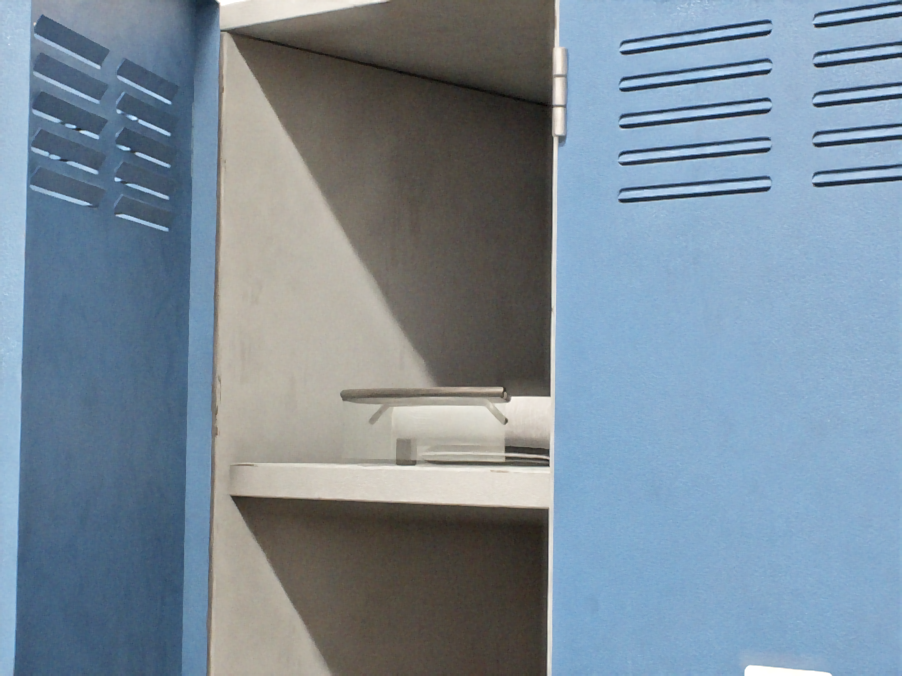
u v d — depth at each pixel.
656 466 1.046
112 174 1.154
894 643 0.954
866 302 0.972
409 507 1.433
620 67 1.074
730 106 1.030
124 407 1.173
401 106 1.436
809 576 0.985
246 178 1.315
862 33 0.981
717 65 1.035
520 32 1.297
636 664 1.048
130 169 1.173
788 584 0.992
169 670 1.250
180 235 1.268
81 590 1.110
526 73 1.440
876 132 0.975
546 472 1.133
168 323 1.246
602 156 1.079
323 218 1.371
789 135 1.005
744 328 1.016
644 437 1.052
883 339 0.966
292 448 1.343
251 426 1.314
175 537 1.260
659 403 1.047
